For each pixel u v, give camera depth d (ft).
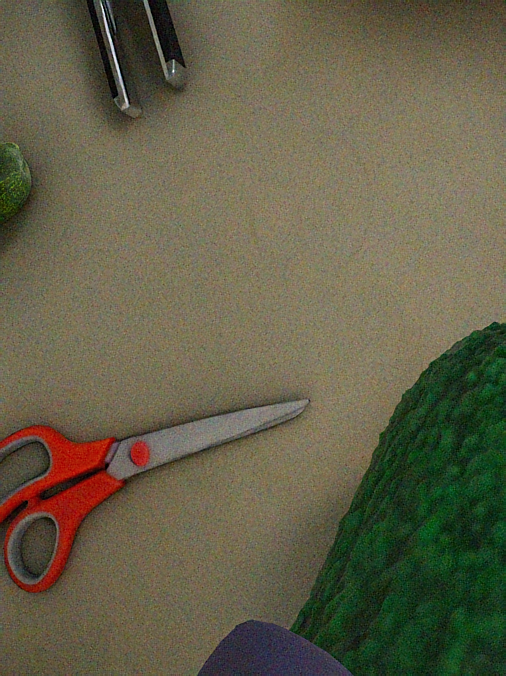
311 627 0.216
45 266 1.249
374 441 1.058
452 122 1.041
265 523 1.104
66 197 1.242
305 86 1.114
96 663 1.186
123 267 1.199
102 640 1.184
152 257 1.183
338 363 1.080
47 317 1.243
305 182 1.108
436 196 1.044
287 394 1.102
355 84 1.089
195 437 1.118
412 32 1.064
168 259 1.174
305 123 1.112
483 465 0.205
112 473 1.160
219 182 1.152
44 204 1.256
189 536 1.142
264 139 1.131
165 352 1.168
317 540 1.078
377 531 0.217
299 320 1.101
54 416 1.230
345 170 1.089
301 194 1.109
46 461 1.231
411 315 1.049
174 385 1.161
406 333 1.050
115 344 1.198
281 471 1.100
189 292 1.160
